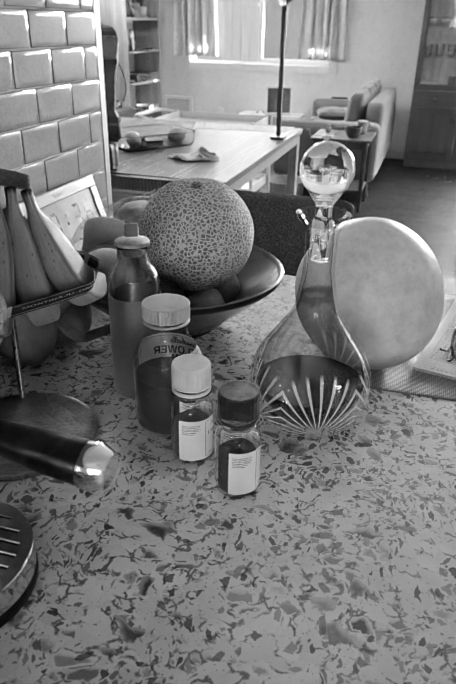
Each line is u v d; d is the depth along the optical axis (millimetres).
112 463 412
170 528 579
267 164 2636
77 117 1084
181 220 831
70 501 609
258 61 7095
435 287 771
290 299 1063
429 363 858
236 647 470
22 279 571
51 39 980
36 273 573
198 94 7387
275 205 1348
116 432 712
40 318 623
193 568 537
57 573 530
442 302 790
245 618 493
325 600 510
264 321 983
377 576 533
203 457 661
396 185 5887
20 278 569
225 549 557
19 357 740
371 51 6681
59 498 612
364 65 6756
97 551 552
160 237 843
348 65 6801
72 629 482
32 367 841
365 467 664
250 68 7085
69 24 1021
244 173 2287
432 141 6506
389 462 672
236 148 2643
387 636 481
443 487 637
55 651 465
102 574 530
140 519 589
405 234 788
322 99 6850
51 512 595
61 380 812
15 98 917
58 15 989
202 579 527
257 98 7215
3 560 492
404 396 792
